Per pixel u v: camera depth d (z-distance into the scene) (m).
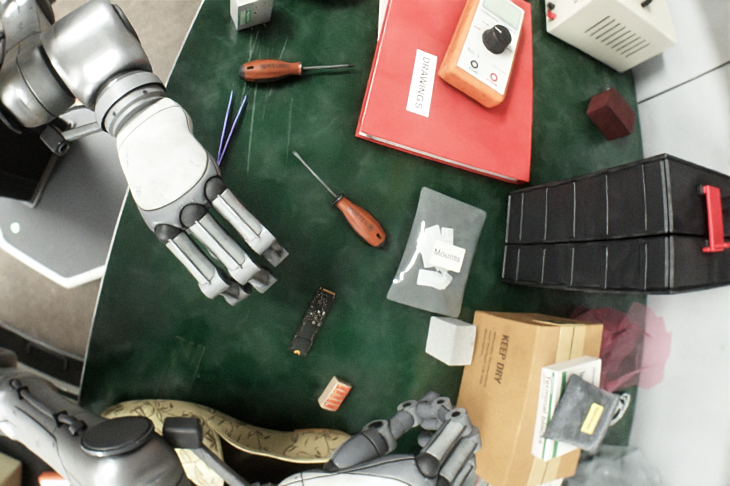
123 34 0.275
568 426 0.223
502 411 0.275
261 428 0.270
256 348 0.320
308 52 0.473
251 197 0.384
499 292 0.417
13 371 0.223
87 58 0.256
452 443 0.178
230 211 0.234
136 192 0.227
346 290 0.372
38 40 0.270
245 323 0.328
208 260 0.226
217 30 0.447
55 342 0.737
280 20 0.479
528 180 0.465
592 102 0.592
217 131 0.400
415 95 0.463
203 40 0.437
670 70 0.609
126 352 0.277
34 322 0.737
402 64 0.476
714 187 0.254
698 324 0.380
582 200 0.341
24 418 0.158
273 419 0.290
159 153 0.240
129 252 0.321
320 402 0.303
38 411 0.163
